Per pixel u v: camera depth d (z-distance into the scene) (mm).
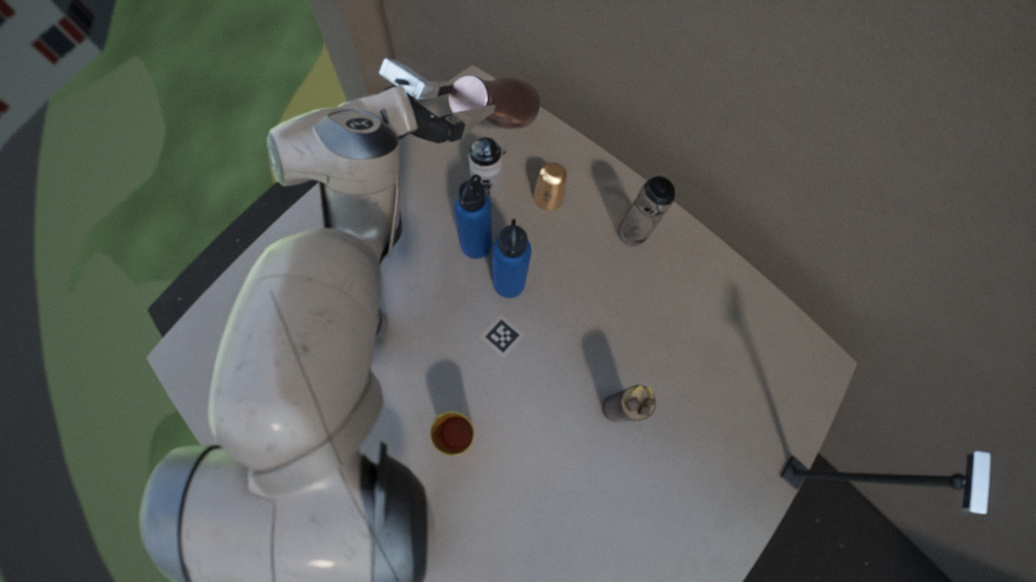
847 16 500
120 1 5730
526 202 1015
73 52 5305
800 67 631
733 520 775
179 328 853
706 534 764
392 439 809
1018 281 515
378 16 1469
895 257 733
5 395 4583
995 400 689
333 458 213
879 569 1362
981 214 518
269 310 226
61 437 5415
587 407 854
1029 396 600
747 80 738
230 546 193
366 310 282
